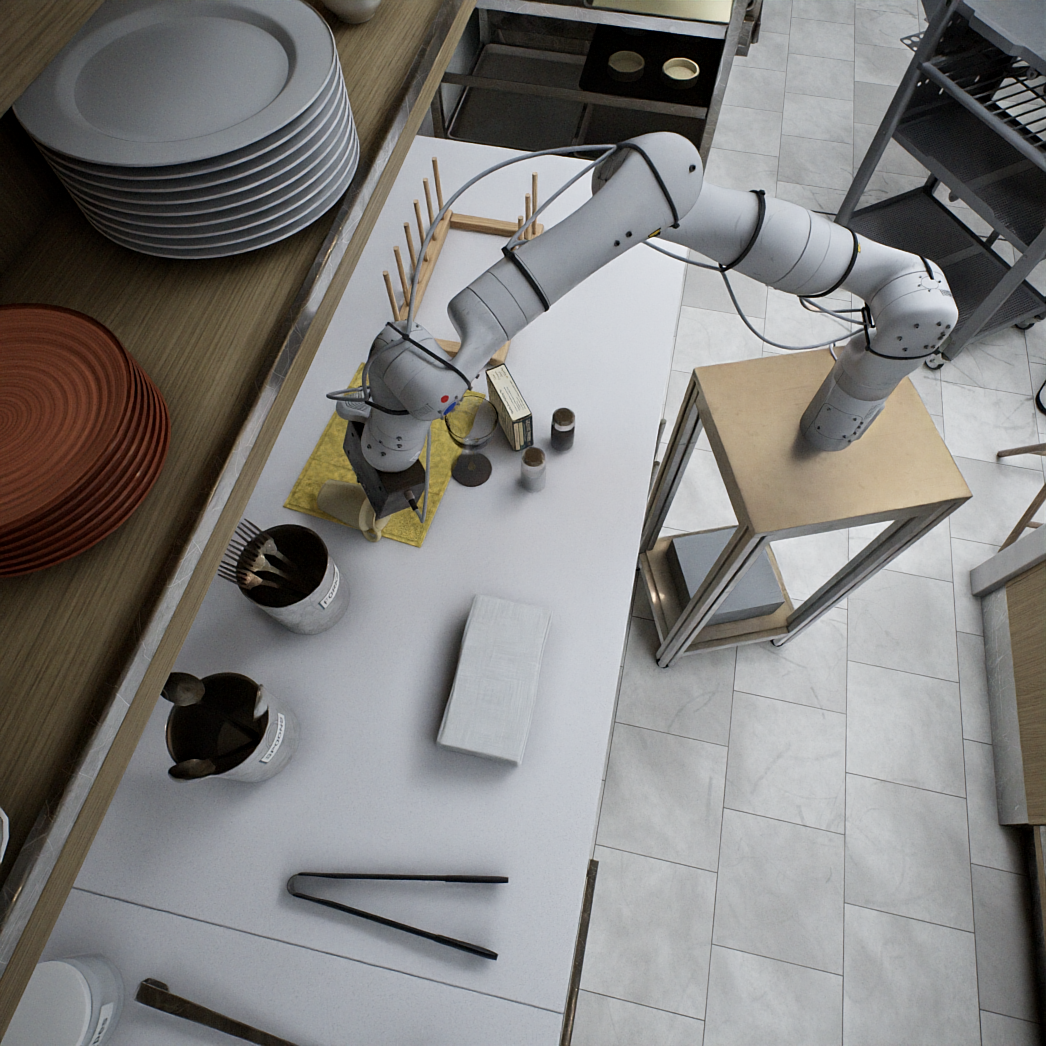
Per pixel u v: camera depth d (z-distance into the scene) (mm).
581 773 884
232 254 633
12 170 640
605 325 1221
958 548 2036
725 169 2786
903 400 1177
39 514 451
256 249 665
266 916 811
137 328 620
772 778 1745
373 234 1319
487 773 883
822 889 1634
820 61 3121
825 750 1776
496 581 1002
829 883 1640
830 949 1580
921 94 2095
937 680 1860
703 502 2099
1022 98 3008
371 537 1025
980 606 1955
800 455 1126
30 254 660
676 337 2390
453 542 1029
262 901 817
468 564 1013
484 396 1145
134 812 860
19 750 457
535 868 835
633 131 1675
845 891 1633
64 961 750
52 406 503
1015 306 2282
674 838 1681
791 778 1745
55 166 580
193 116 593
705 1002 1533
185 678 783
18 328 529
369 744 898
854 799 1724
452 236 1318
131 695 468
